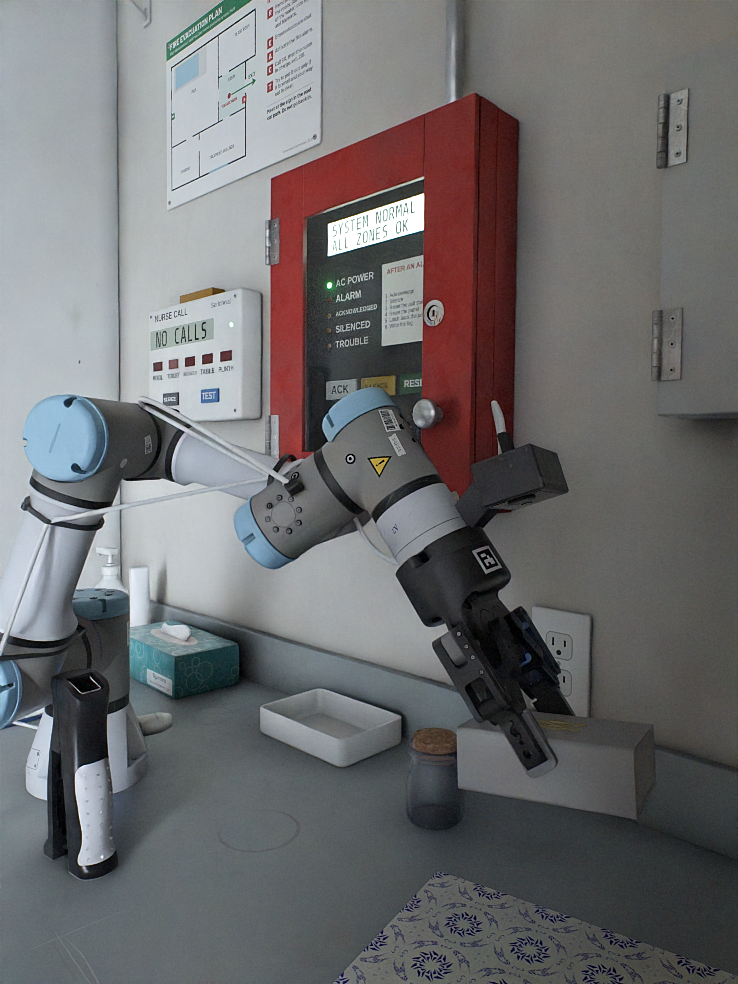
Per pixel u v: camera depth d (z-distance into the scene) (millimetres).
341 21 992
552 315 779
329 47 1010
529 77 791
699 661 681
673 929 553
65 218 1371
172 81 1289
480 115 747
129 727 804
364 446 544
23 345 1324
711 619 673
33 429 613
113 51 1426
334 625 1035
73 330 1390
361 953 522
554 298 777
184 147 1268
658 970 507
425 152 786
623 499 729
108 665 775
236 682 1130
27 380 1332
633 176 713
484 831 695
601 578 748
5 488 1311
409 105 911
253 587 1168
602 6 730
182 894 592
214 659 1100
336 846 666
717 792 657
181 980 495
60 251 1366
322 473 555
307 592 1075
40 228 1338
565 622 770
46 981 493
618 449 731
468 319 752
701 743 682
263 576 1148
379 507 538
